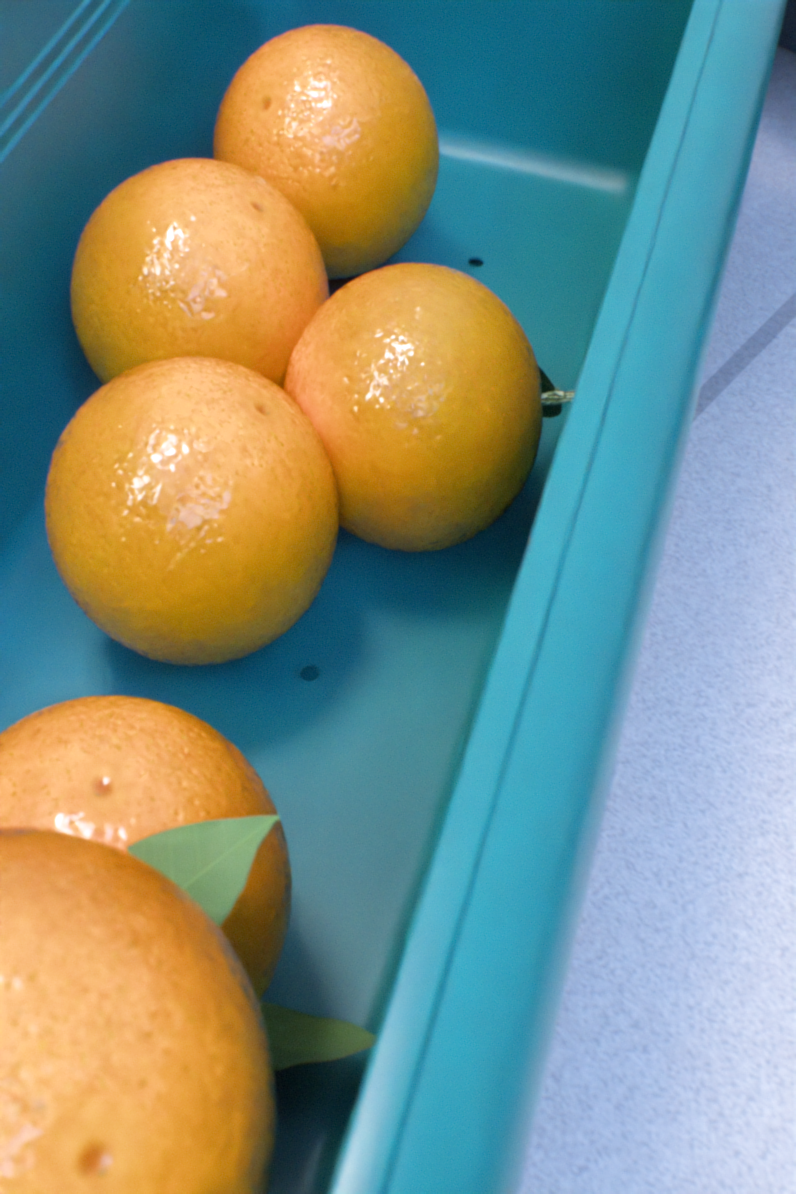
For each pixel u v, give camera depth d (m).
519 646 0.189
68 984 0.163
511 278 0.482
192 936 0.183
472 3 0.489
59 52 0.377
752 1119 0.314
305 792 0.354
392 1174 0.147
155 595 0.320
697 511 0.428
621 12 0.474
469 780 0.175
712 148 0.267
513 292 0.477
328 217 0.424
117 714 0.267
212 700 0.371
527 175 0.519
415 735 0.365
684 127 0.266
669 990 0.333
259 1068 0.183
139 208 0.368
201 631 0.328
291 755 0.360
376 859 0.343
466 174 0.519
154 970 0.172
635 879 0.351
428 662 0.380
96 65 0.394
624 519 0.208
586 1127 0.312
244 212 0.370
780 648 0.397
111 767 0.254
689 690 0.387
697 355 0.240
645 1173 0.306
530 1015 0.164
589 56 0.489
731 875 0.352
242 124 0.422
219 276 0.363
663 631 0.399
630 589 0.204
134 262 0.363
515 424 0.358
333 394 0.353
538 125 0.513
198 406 0.322
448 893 0.166
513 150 0.521
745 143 0.279
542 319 0.469
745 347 0.476
